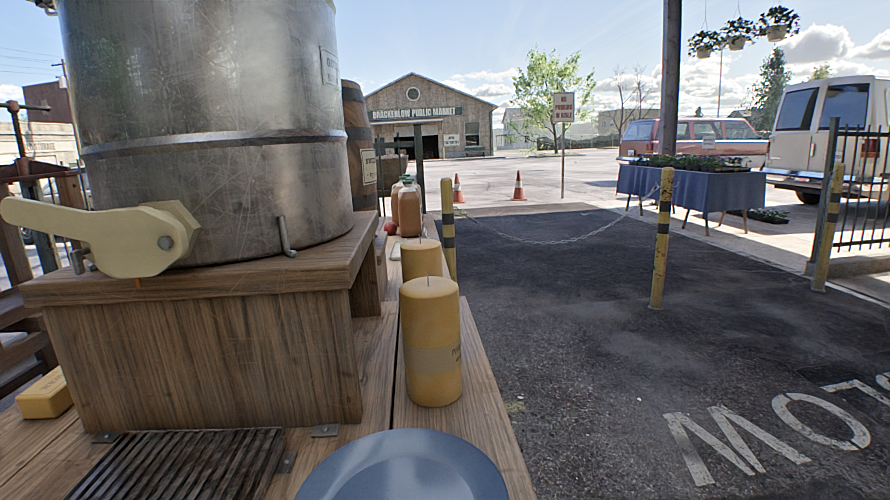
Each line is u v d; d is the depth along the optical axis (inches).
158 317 16.14
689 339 89.30
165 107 14.28
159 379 16.89
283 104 16.44
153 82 14.00
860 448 51.17
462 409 18.72
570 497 50.79
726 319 97.44
